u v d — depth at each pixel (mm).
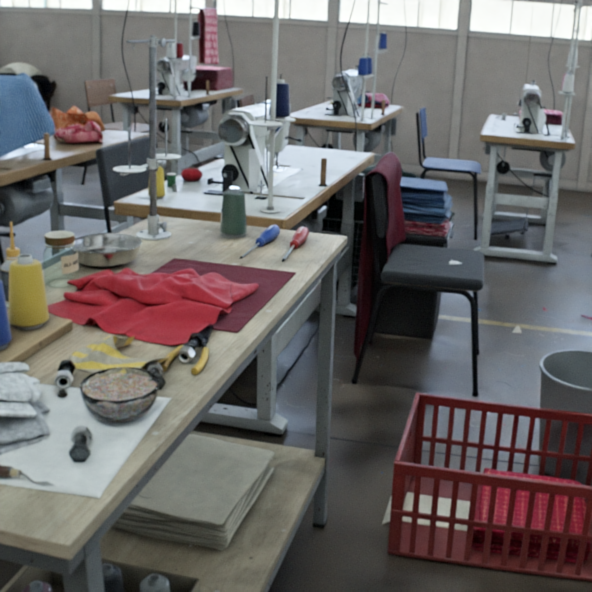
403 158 7167
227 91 5979
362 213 3633
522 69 6819
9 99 2868
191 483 1705
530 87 4766
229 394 2748
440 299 3559
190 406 1022
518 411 2218
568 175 6984
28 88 2978
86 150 3102
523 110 4702
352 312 3560
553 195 4555
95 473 847
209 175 2771
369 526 2067
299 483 1864
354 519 2093
